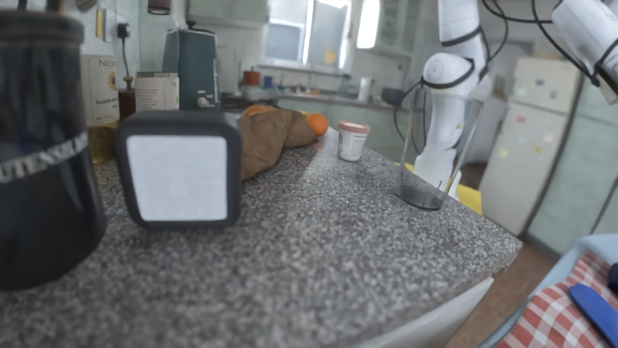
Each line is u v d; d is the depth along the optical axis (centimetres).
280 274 15.4
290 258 17.0
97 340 8.2
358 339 12.5
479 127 365.7
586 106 116.1
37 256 9.1
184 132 14.5
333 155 42.4
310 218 22.5
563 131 135.0
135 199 15.3
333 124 194.8
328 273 16.0
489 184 199.5
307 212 23.5
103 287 11.2
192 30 43.3
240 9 155.8
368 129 38.6
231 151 16.1
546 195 151.8
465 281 15.9
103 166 26.2
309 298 13.8
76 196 11.8
